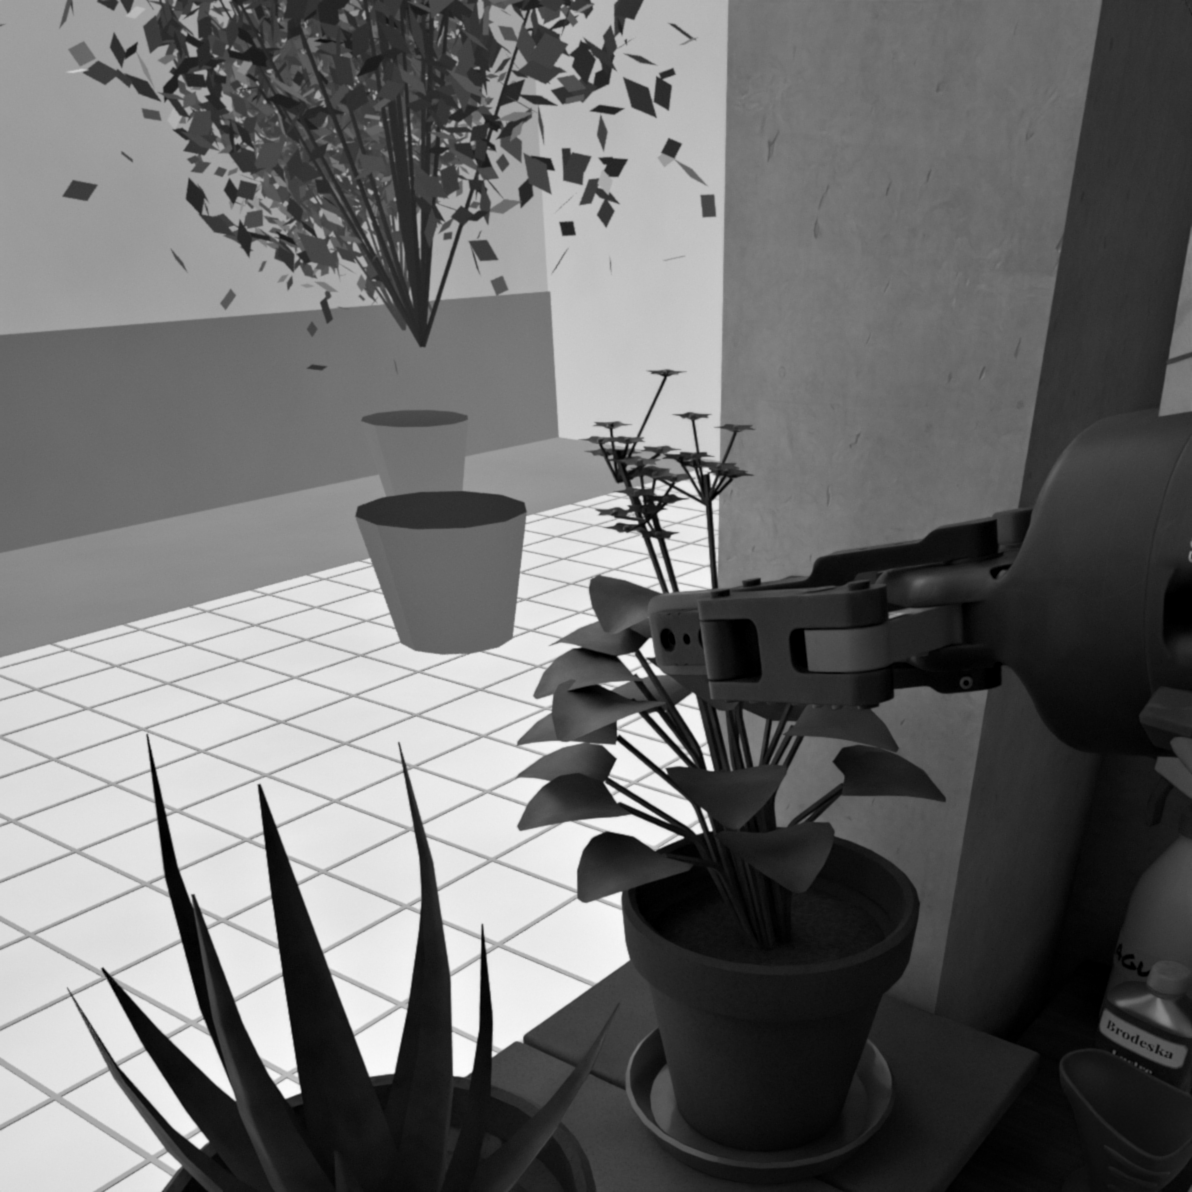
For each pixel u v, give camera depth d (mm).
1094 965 1048
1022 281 578
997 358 602
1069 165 543
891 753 692
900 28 554
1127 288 649
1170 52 583
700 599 288
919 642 263
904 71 562
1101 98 539
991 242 577
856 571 287
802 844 554
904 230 596
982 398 615
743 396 691
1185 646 234
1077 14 514
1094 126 544
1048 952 1069
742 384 687
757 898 641
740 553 745
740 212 639
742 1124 685
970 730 715
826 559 288
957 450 636
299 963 450
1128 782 977
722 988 597
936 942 810
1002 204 566
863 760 623
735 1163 668
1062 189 549
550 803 598
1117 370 682
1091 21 512
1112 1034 822
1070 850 1000
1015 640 258
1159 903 876
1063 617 248
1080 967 1046
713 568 589
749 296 659
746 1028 623
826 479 687
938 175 575
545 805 597
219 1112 463
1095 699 255
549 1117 466
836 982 597
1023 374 598
